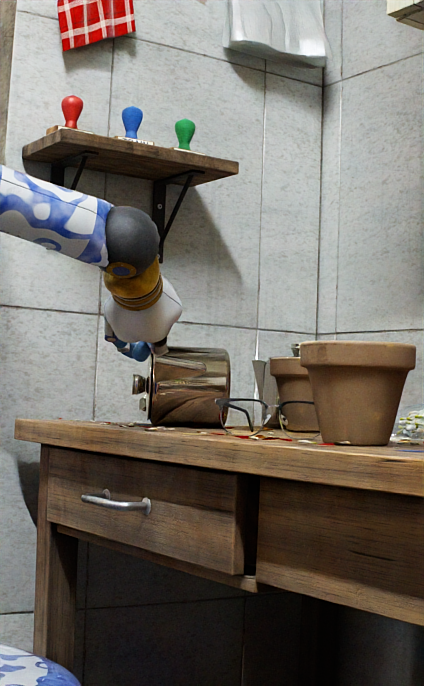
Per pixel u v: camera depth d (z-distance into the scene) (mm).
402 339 1599
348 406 953
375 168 1679
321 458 862
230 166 1526
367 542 861
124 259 1031
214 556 1023
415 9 1226
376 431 958
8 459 1466
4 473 1462
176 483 1094
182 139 1563
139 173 1558
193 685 1620
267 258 1729
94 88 1562
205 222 1663
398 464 783
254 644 1688
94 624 1529
